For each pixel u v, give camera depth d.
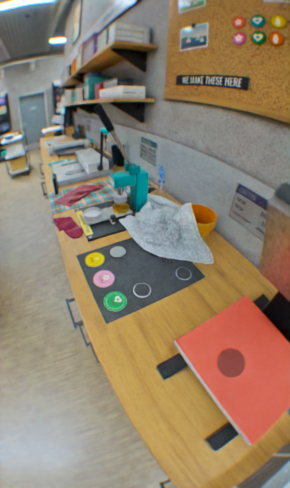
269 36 0.247
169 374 0.378
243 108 0.489
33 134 5.328
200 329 0.401
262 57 0.322
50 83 4.367
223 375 0.319
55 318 1.408
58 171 1.239
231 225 0.744
